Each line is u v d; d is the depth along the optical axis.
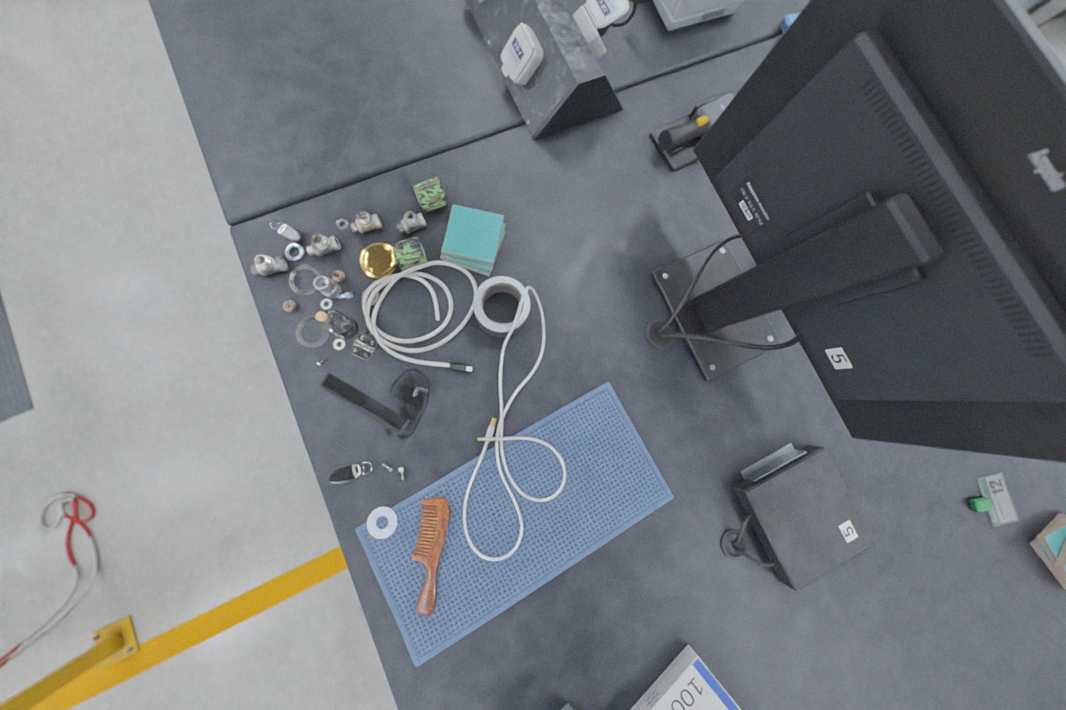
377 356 0.627
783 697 0.586
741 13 0.821
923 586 0.634
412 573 0.571
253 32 0.714
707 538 0.619
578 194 0.711
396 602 0.562
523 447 0.617
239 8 0.721
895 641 0.615
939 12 0.297
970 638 0.625
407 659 0.553
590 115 0.725
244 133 0.677
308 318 0.628
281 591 1.419
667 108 0.761
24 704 1.065
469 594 0.572
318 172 0.675
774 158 0.451
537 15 0.657
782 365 0.684
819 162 0.404
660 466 0.633
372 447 0.601
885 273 0.357
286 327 0.623
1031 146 0.281
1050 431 0.335
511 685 0.558
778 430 0.661
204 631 1.376
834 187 0.400
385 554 0.572
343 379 0.616
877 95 0.335
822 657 0.601
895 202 0.331
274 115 0.688
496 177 0.703
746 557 0.600
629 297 0.682
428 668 0.553
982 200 0.308
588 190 0.714
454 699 0.549
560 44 0.642
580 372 0.650
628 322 0.674
